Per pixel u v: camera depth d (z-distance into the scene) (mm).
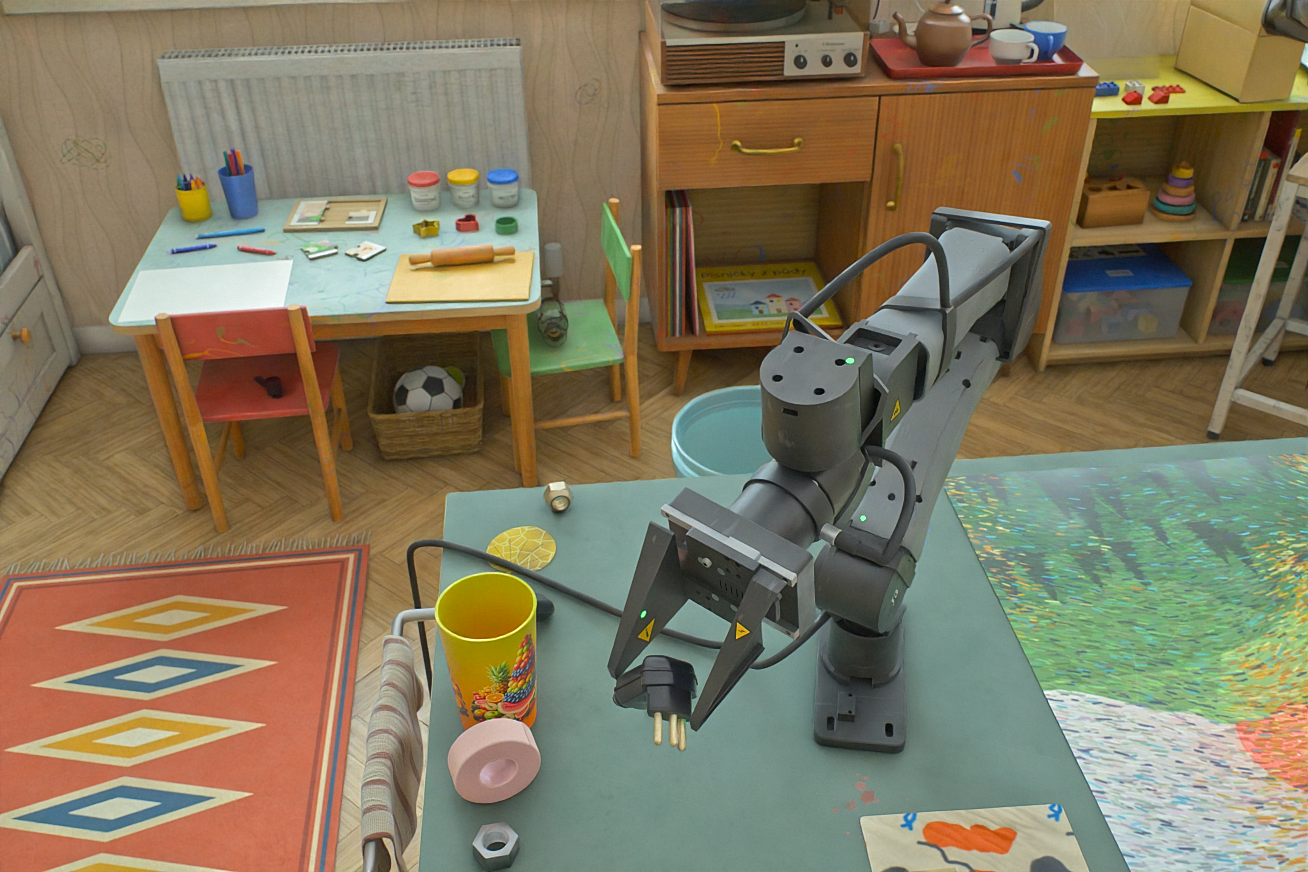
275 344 2225
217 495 2383
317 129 2664
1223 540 1207
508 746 921
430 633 2187
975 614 1123
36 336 2778
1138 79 2694
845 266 2734
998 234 959
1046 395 2822
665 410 2784
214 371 2444
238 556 2359
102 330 2986
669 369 2931
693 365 2946
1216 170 2776
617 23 2690
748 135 2416
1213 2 2591
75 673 2104
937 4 2412
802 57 2333
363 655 2143
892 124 2432
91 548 2392
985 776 969
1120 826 927
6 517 2475
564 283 3049
